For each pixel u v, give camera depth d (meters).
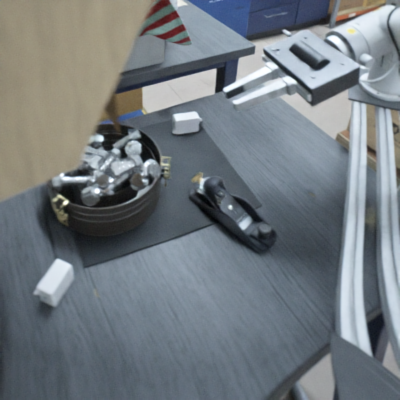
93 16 0.258
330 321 0.516
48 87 0.266
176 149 0.838
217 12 2.584
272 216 0.689
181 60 0.995
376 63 0.957
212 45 1.072
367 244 0.624
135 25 0.276
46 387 0.455
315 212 0.694
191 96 2.375
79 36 0.260
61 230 0.660
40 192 0.734
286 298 0.547
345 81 0.577
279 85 0.595
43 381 0.459
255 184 0.758
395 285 0.538
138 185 0.665
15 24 0.237
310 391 1.068
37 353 0.480
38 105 0.268
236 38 1.113
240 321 0.518
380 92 0.962
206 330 0.508
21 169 0.284
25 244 0.631
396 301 0.516
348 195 0.698
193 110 0.967
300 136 0.885
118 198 0.670
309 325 0.512
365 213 0.685
